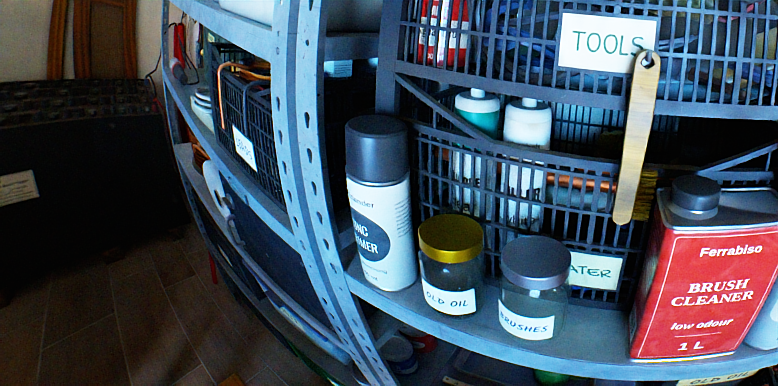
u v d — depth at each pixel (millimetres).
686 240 178
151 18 636
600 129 572
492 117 313
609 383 323
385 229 221
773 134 366
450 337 184
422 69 296
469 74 288
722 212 196
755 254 171
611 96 267
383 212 223
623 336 202
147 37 592
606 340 196
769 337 150
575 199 362
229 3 291
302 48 229
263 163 268
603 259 252
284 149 226
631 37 271
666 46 279
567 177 349
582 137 575
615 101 266
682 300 172
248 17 280
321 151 250
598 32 275
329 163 337
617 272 248
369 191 219
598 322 223
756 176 239
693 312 169
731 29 287
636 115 239
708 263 174
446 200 400
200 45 826
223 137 293
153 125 385
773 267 167
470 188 277
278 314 285
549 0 284
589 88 303
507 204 274
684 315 169
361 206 216
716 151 505
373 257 211
